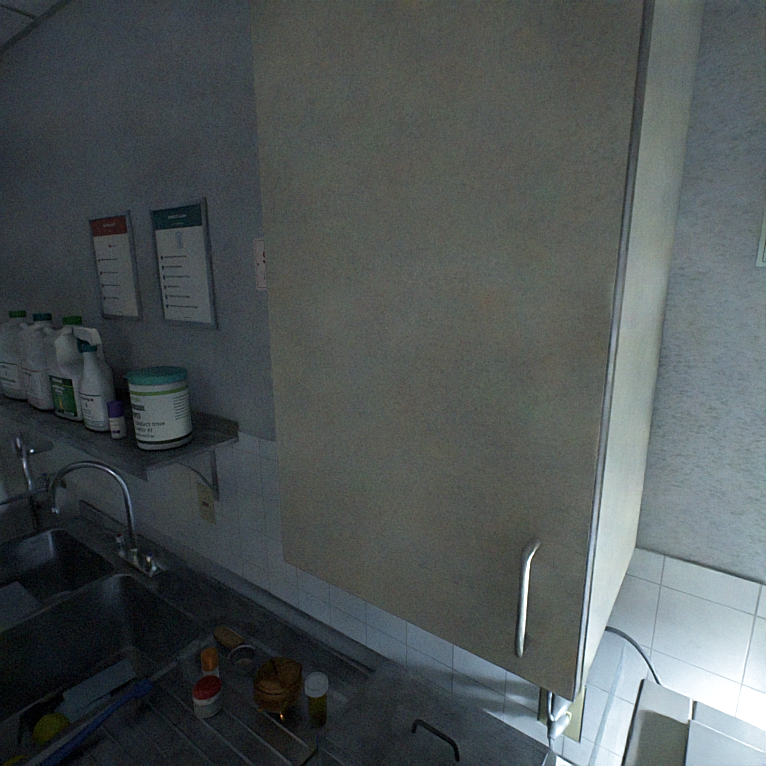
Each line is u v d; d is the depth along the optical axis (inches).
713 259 22.73
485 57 14.70
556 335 15.05
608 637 29.15
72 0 50.23
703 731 21.40
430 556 19.76
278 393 23.38
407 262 17.71
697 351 23.82
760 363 22.45
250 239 41.29
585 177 13.72
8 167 67.76
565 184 14.06
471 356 16.92
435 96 15.86
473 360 16.90
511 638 18.21
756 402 22.82
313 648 46.26
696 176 22.51
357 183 18.33
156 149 46.68
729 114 21.40
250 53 37.23
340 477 21.97
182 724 40.53
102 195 54.25
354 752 29.19
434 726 30.84
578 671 17.09
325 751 29.48
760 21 20.24
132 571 61.02
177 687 44.16
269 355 42.75
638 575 27.40
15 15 52.67
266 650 48.33
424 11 15.53
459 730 30.56
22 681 52.98
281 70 19.44
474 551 18.43
